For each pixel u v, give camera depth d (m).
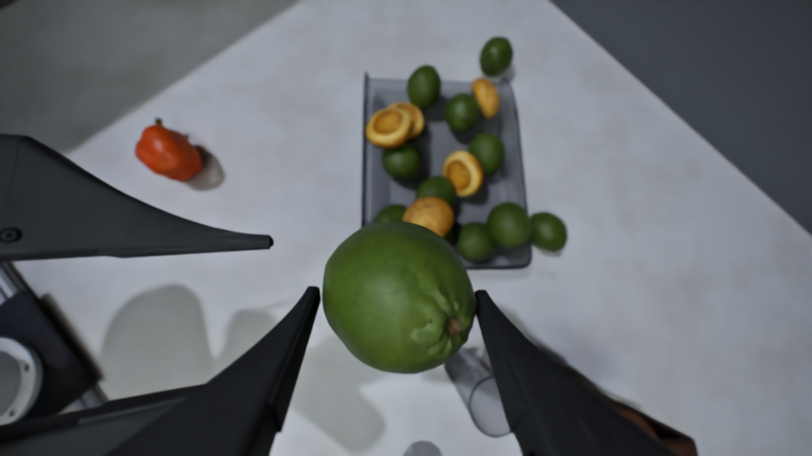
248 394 0.074
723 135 0.546
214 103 0.516
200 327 0.444
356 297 0.097
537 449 0.070
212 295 0.454
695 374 0.483
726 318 0.506
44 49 0.513
